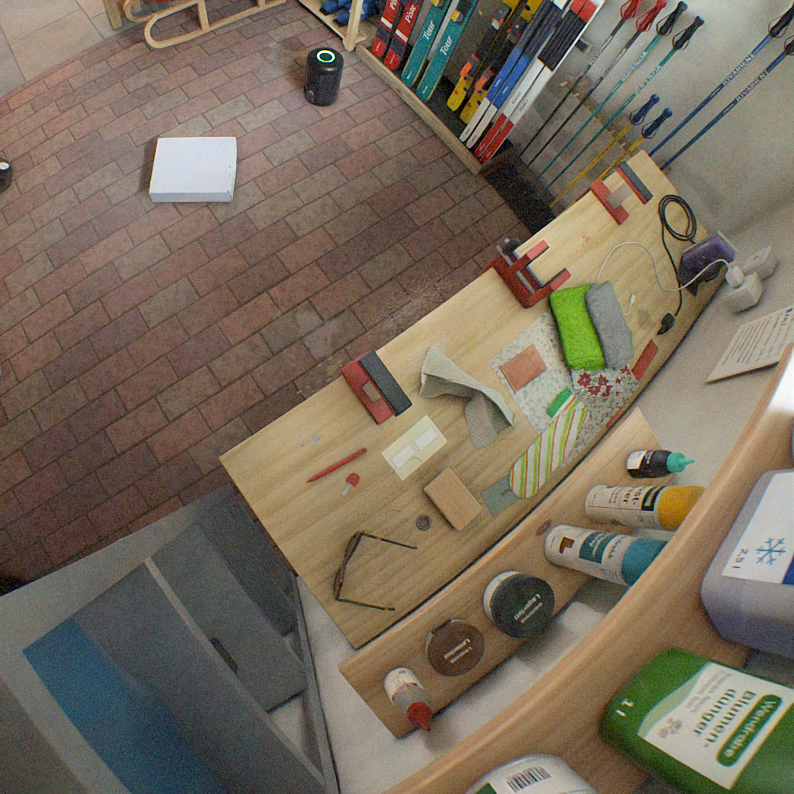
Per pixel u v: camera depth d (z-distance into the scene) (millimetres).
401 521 895
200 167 2034
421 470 928
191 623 476
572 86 1585
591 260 1092
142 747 317
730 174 1243
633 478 584
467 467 931
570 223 1123
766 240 1017
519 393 980
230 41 2418
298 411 958
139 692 374
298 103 2282
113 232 2032
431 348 1004
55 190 2091
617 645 241
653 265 1100
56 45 2411
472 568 553
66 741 178
